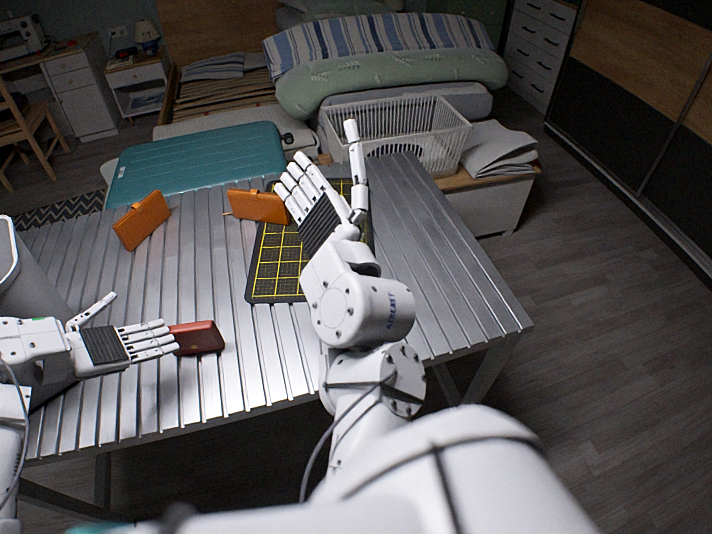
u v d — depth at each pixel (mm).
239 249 941
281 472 1325
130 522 1144
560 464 1334
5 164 2390
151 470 1306
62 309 663
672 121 1859
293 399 705
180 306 840
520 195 1901
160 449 1359
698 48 1589
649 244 2112
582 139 2554
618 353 1640
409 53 1798
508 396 1518
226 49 3099
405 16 1999
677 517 1176
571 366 1602
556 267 1983
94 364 521
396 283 448
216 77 2825
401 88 1855
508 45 3267
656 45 1809
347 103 1650
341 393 403
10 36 2421
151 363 732
